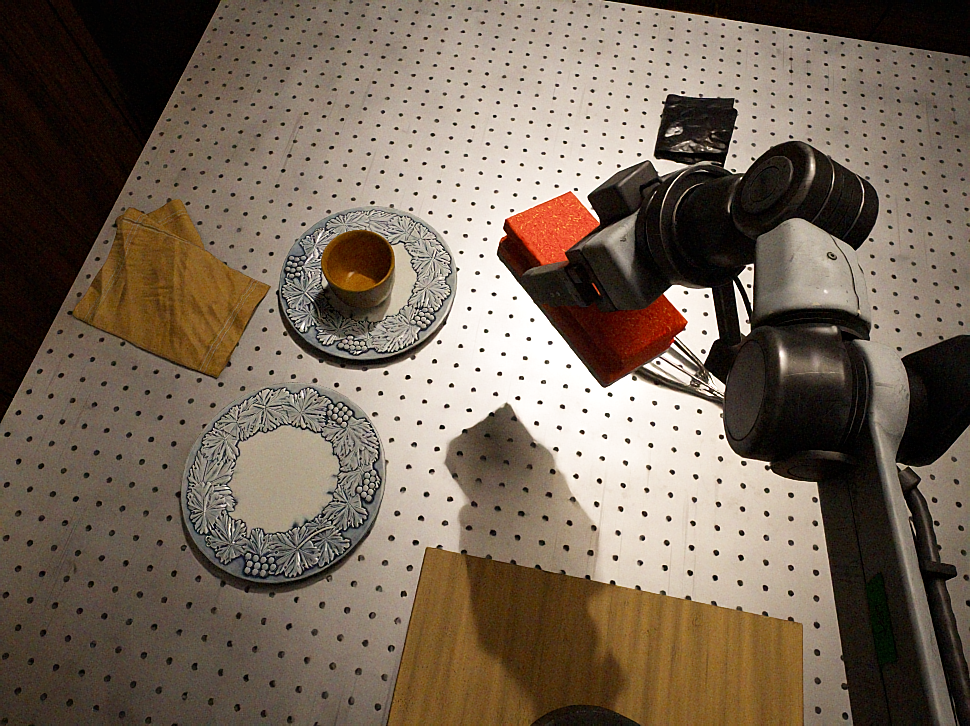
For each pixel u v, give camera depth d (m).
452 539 0.654
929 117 0.898
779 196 0.286
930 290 0.785
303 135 0.859
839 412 0.238
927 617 0.204
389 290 0.717
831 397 0.238
